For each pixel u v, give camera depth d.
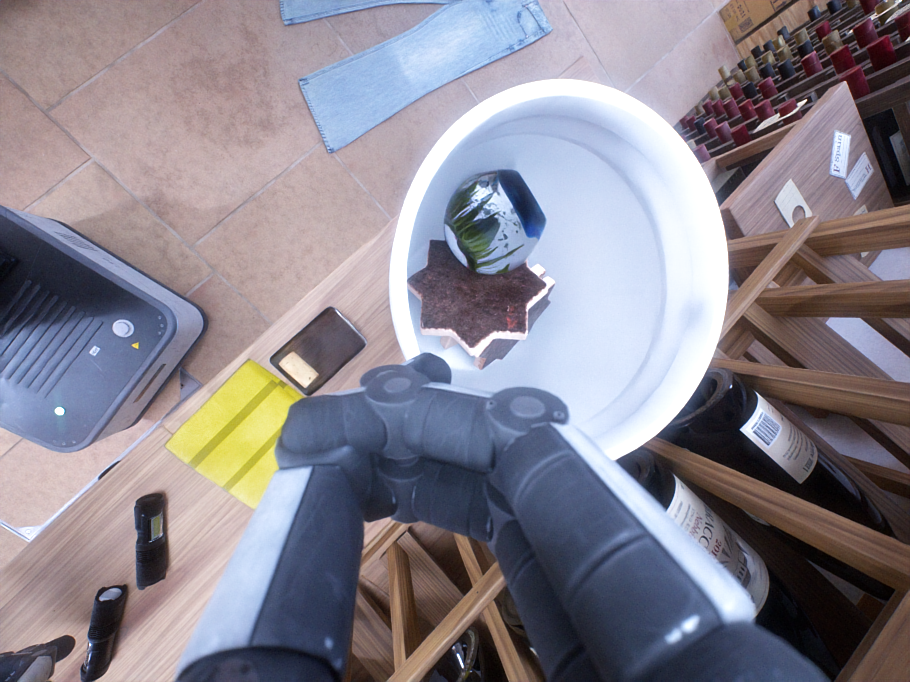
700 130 1.166
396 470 0.111
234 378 0.406
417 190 0.177
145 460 0.392
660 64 1.511
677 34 1.520
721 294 0.241
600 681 0.060
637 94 1.493
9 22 0.922
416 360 0.153
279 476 0.087
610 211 0.308
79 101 0.983
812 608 0.289
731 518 0.305
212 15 1.051
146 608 0.406
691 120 1.267
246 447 0.412
